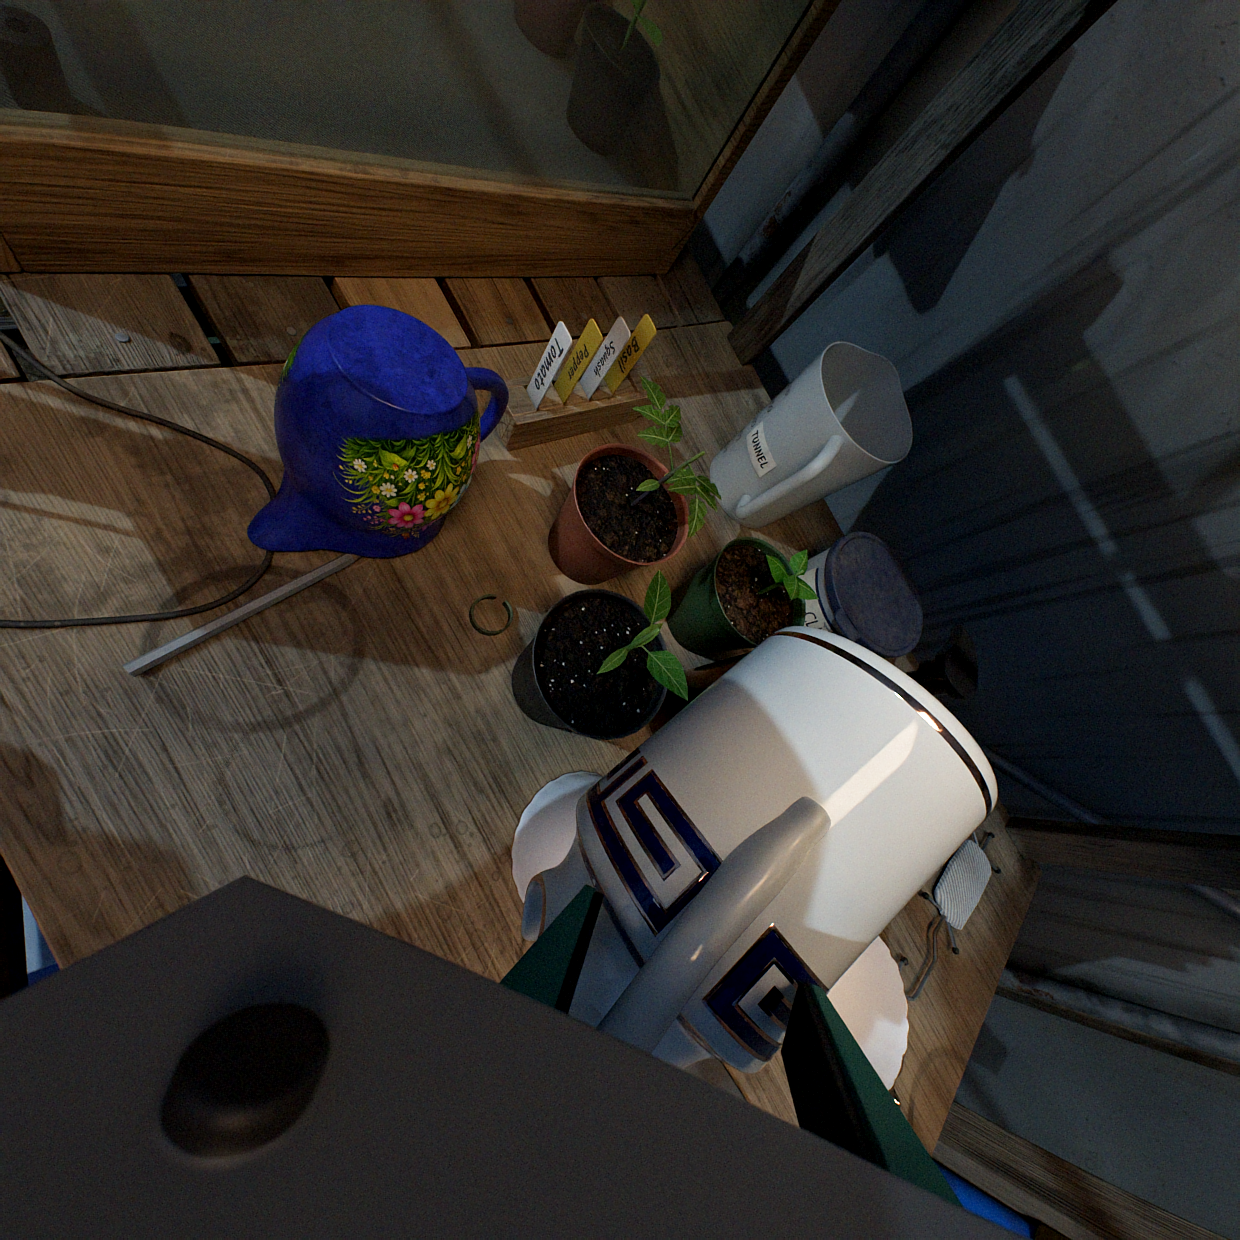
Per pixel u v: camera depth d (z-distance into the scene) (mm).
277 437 261
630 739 384
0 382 271
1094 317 629
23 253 277
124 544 273
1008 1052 853
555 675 286
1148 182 566
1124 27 539
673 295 565
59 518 265
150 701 261
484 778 325
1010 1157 504
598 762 366
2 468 260
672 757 115
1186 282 572
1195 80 521
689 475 281
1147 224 576
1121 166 574
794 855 92
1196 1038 711
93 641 257
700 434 524
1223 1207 949
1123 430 647
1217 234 547
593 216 438
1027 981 872
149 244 301
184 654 272
